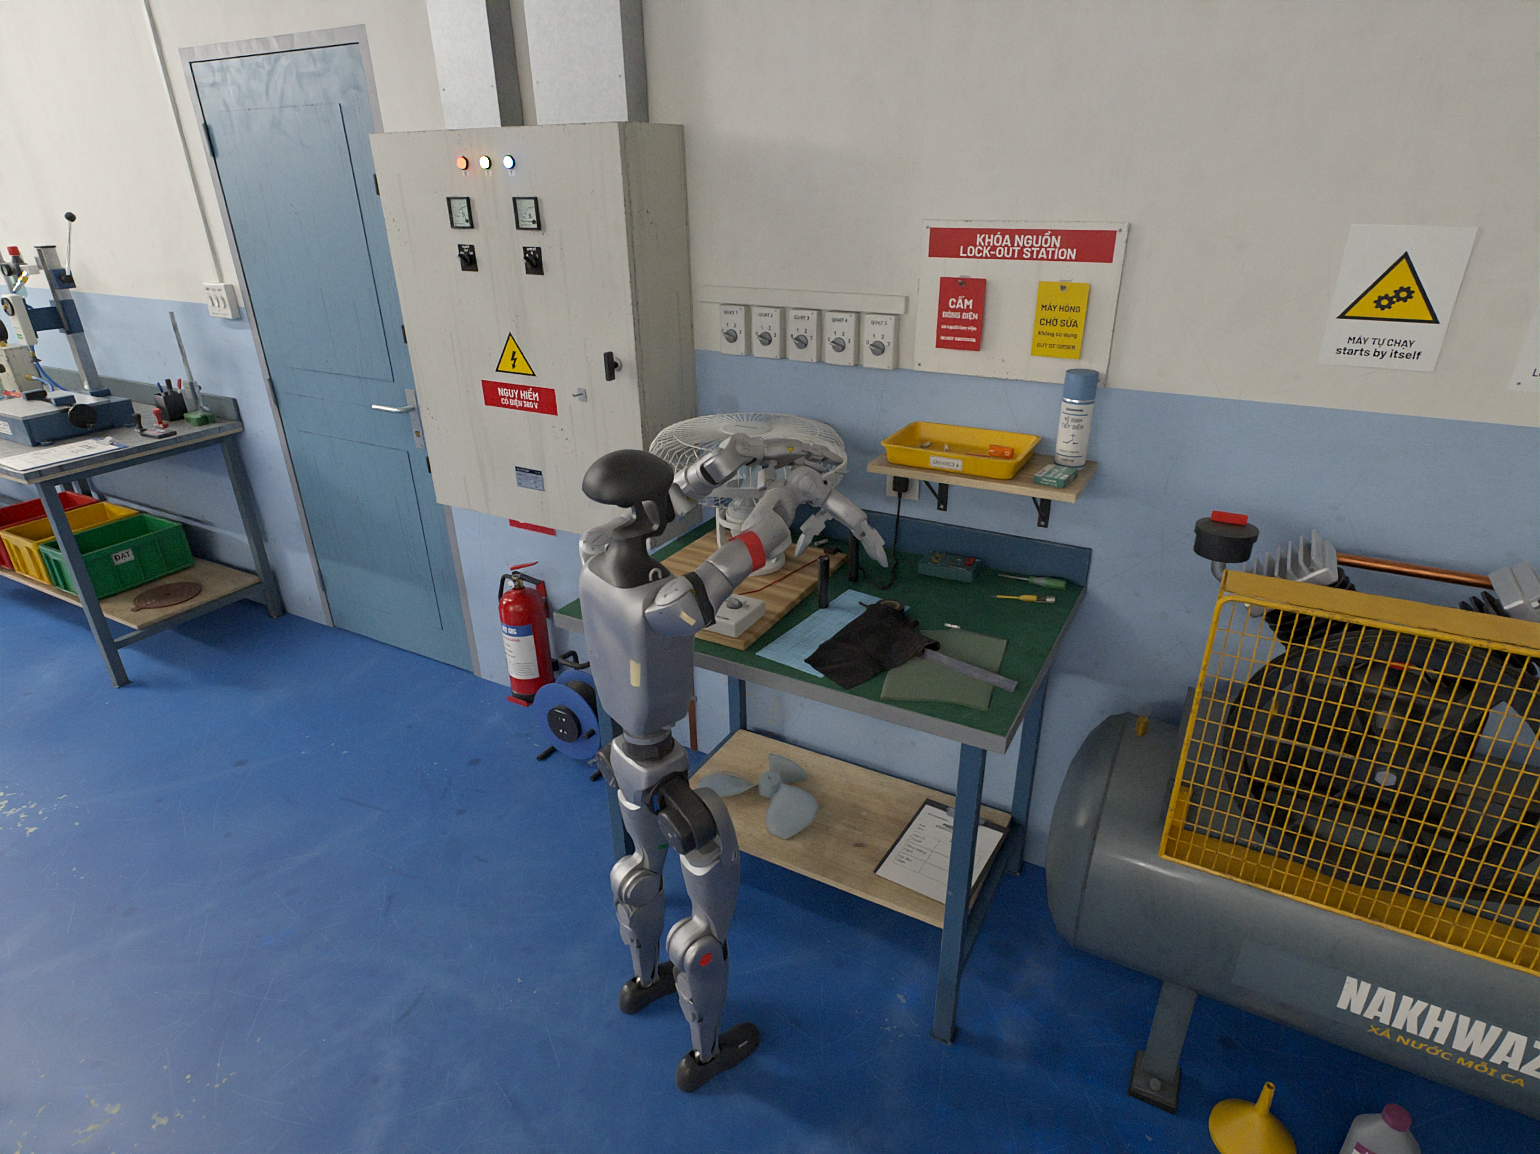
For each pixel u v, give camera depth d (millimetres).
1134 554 1922
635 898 1816
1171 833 1541
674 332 2181
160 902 2287
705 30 1944
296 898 2294
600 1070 1842
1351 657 1255
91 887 2339
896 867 2102
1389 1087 1786
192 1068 1858
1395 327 1543
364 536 3315
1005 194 1773
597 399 2176
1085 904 1638
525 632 2828
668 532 2335
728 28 1918
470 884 2331
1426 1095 1769
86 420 3205
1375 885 1363
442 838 2494
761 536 1377
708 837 1541
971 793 1604
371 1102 1785
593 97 2048
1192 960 1573
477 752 2864
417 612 3335
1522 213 1410
